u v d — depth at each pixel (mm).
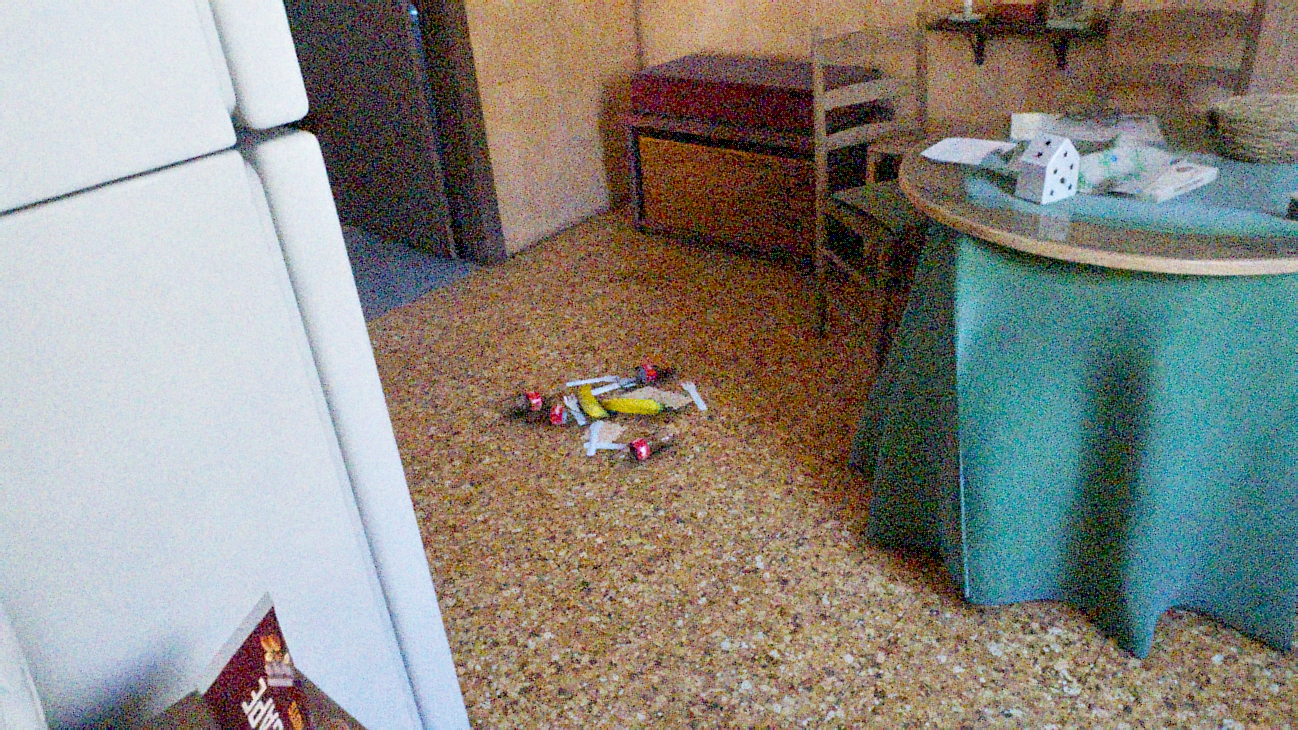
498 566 1974
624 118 3456
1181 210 1488
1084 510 1671
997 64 2922
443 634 934
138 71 578
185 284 636
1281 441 1458
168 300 630
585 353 2803
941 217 1600
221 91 623
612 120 3825
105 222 586
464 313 3130
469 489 2230
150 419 641
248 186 654
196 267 639
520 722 1607
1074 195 1594
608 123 3811
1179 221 1449
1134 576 1573
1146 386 1496
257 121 649
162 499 663
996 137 1946
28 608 610
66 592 627
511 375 2718
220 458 691
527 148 3498
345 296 739
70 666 642
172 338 639
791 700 1602
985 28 2735
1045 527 1701
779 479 2167
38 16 529
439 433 2466
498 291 3271
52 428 593
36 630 617
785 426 2363
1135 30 2434
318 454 758
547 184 3629
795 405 2448
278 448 727
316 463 759
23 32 526
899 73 3147
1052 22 2651
